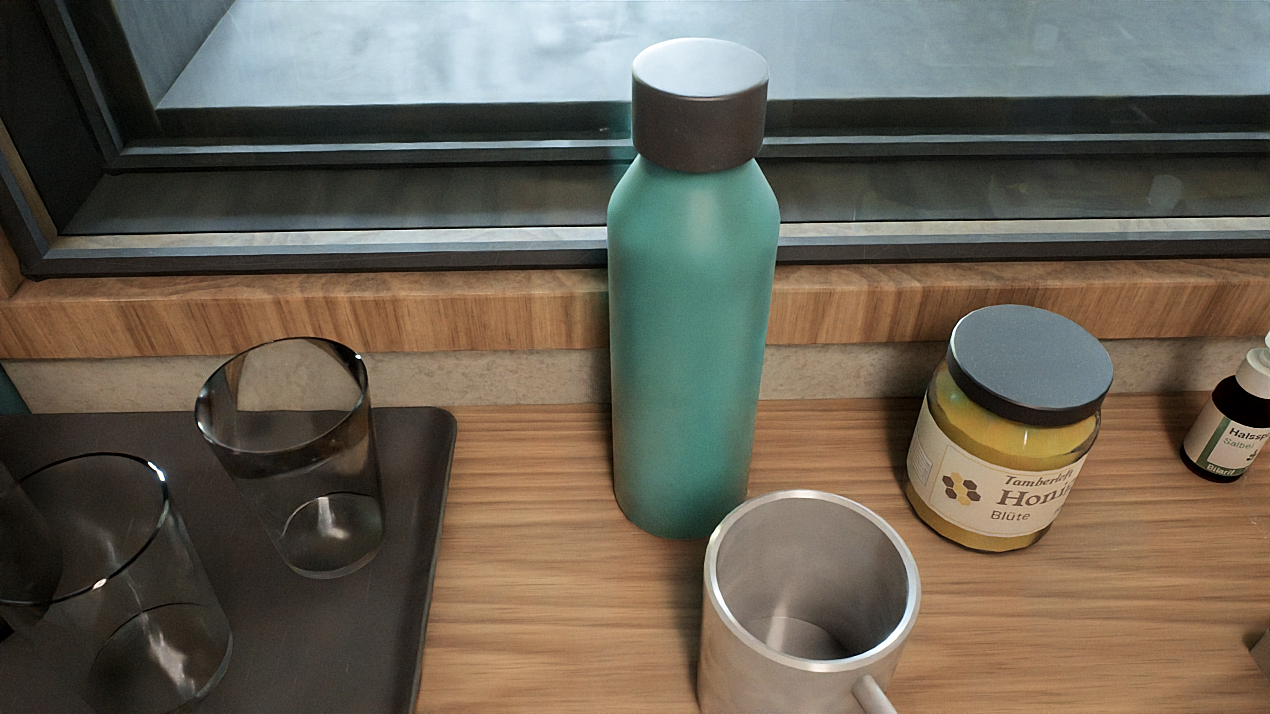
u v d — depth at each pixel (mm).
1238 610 449
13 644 433
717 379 403
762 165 578
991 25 688
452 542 480
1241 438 483
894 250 495
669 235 356
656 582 462
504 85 616
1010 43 665
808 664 325
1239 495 502
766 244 369
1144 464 518
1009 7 713
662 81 332
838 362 542
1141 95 607
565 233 524
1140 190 557
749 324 391
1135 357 546
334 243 517
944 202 547
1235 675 424
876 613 392
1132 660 430
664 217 356
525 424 541
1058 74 629
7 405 548
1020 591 458
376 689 417
